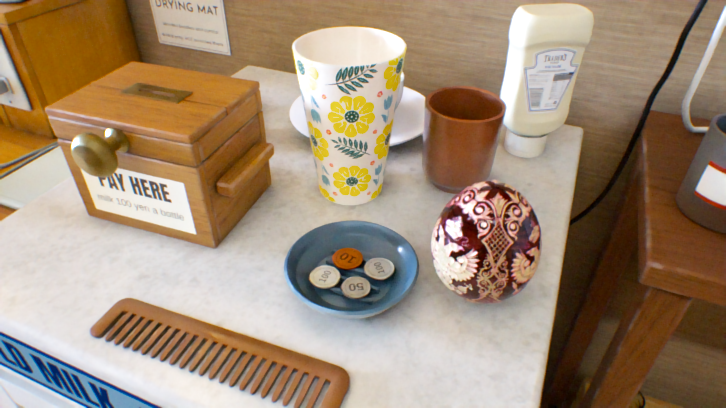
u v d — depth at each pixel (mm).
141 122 359
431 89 680
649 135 523
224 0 731
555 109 492
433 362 324
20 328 344
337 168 428
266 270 389
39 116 725
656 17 530
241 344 328
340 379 308
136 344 328
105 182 403
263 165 423
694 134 525
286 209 450
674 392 806
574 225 709
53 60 711
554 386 837
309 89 388
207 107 379
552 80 472
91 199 424
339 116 390
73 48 735
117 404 344
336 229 400
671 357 770
